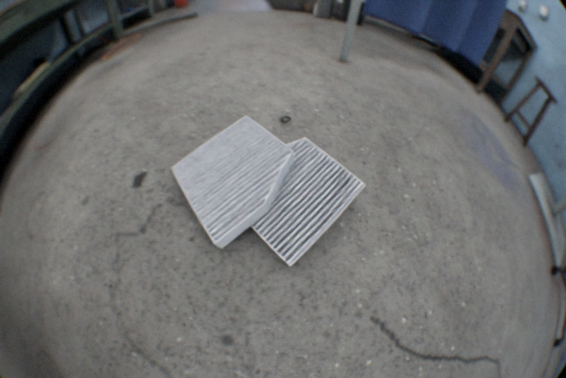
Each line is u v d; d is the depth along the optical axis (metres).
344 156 0.449
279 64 0.688
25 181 0.348
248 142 0.366
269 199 0.306
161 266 0.298
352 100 0.581
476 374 0.147
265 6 1.605
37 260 0.232
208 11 1.508
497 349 0.164
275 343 0.248
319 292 0.295
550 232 0.302
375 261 0.324
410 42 1.363
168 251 0.314
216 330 0.253
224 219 0.295
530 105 0.645
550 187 0.532
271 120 0.500
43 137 0.477
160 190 0.377
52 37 0.591
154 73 0.665
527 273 0.260
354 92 0.610
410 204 0.390
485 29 0.414
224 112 0.512
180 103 0.536
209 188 0.324
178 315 0.258
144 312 0.250
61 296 0.214
